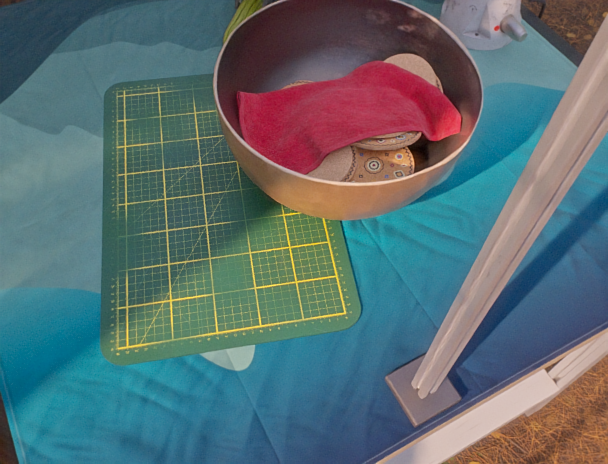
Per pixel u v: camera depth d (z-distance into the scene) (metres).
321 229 0.761
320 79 0.865
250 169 0.668
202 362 0.662
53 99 0.878
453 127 0.746
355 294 0.710
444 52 0.783
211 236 0.750
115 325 0.680
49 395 0.638
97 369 0.655
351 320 0.691
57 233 0.750
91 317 0.688
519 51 0.965
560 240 0.765
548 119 0.883
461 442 1.196
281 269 0.726
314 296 0.707
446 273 0.733
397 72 0.800
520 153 0.845
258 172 0.657
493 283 0.413
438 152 0.773
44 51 0.934
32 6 0.993
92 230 0.754
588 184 0.817
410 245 0.754
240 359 0.665
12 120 0.853
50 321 0.684
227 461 0.605
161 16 0.990
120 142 0.832
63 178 0.798
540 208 0.337
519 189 0.343
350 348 0.675
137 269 0.721
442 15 0.978
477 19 0.935
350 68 0.866
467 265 0.740
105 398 0.637
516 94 0.910
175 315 0.689
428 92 0.776
